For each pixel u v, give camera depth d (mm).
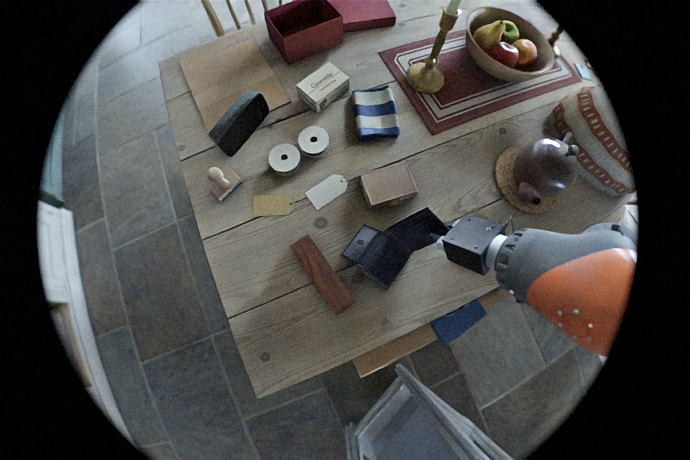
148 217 1335
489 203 559
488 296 811
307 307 507
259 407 1125
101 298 1231
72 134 1473
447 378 1159
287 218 549
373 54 654
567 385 1129
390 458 863
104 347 1171
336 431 1102
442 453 864
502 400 1126
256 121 579
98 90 1555
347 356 486
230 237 539
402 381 1031
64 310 1105
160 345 1183
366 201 558
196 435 1085
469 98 620
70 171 1407
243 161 580
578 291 246
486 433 1089
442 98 620
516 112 617
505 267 331
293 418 1115
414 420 896
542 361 1168
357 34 672
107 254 1287
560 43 693
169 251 1293
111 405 1063
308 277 520
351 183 568
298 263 527
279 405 1131
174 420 1099
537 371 1157
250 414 1116
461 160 582
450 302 509
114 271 1266
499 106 617
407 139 594
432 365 1171
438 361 1175
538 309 303
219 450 1071
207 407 1119
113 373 1141
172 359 1169
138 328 1200
